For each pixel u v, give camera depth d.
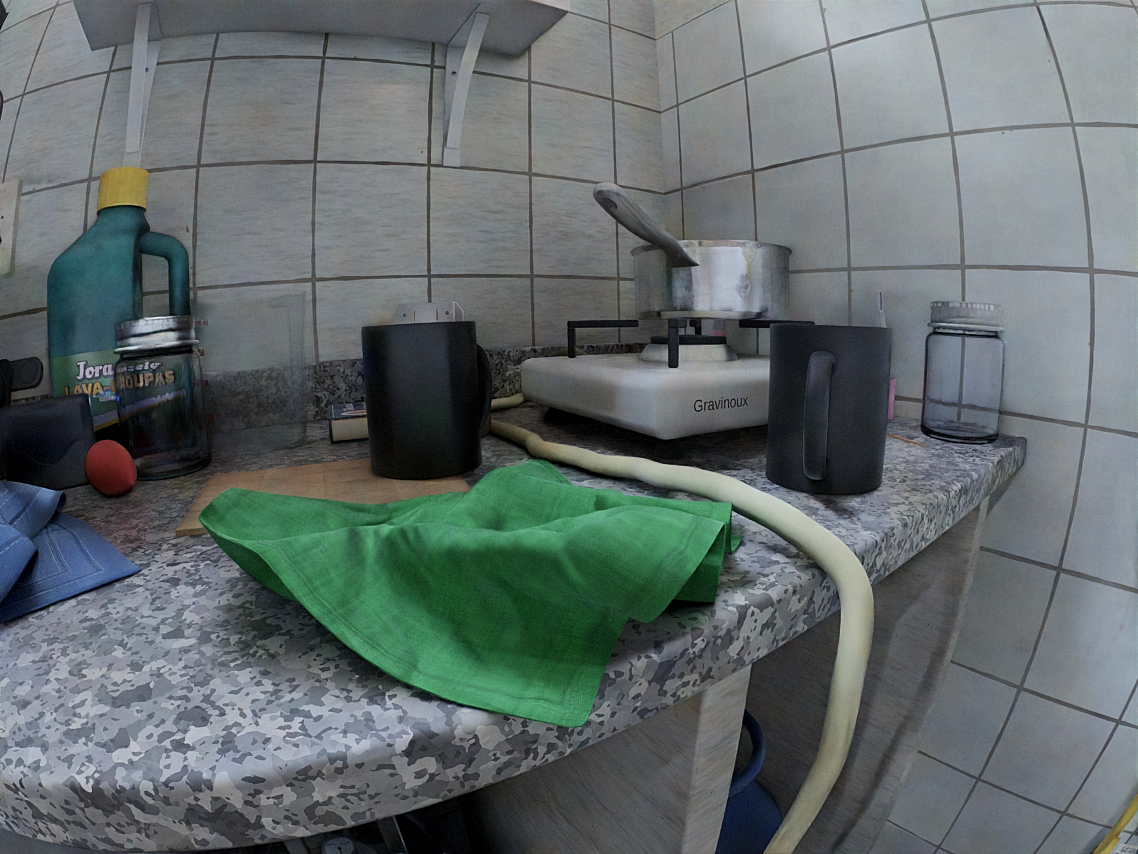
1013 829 0.378
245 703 0.123
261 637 0.158
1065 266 0.365
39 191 0.370
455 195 0.671
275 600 0.185
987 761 0.439
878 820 0.534
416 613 0.166
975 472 0.325
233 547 0.174
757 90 0.652
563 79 0.724
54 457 0.300
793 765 0.673
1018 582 0.435
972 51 0.383
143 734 0.098
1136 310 0.303
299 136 0.549
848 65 0.523
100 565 0.189
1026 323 0.413
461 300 0.700
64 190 0.393
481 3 0.519
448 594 0.167
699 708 0.238
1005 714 0.430
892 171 0.514
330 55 0.544
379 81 0.587
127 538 0.228
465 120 0.659
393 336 0.324
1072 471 0.382
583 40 0.729
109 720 0.098
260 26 0.472
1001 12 0.331
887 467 0.352
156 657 0.134
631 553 0.140
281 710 0.123
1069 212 0.347
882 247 0.547
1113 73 0.244
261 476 0.347
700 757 0.243
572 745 0.148
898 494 0.293
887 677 0.545
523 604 0.166
